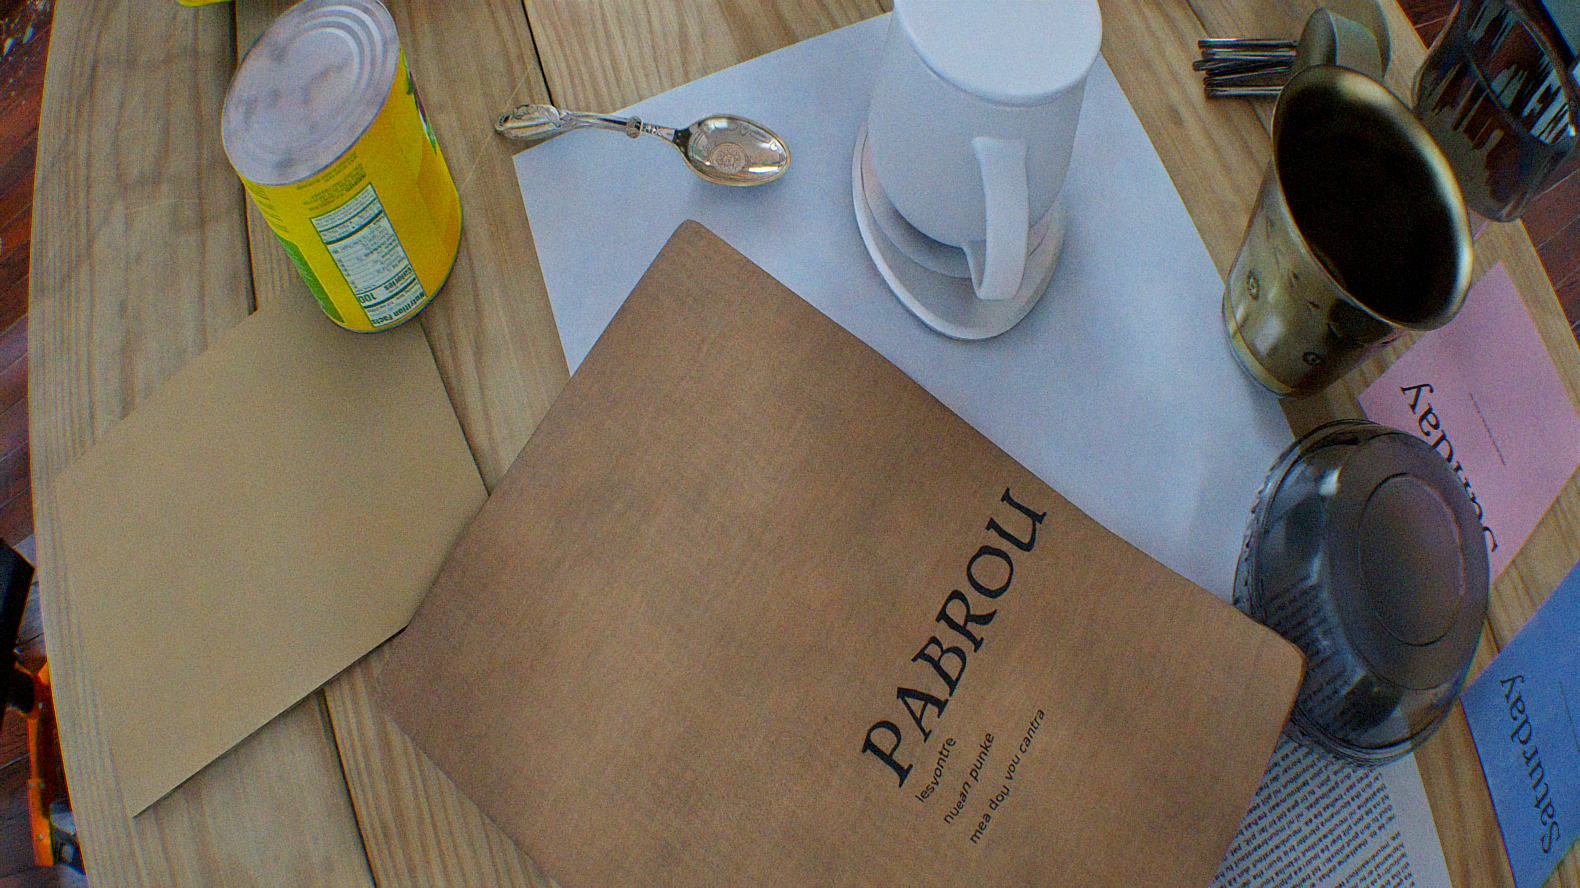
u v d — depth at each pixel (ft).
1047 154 1.187
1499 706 1.214
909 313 1.378
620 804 1.152
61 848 3.031
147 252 1.388
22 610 2.915
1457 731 1.208
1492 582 1.276
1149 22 1.569
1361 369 1.383
